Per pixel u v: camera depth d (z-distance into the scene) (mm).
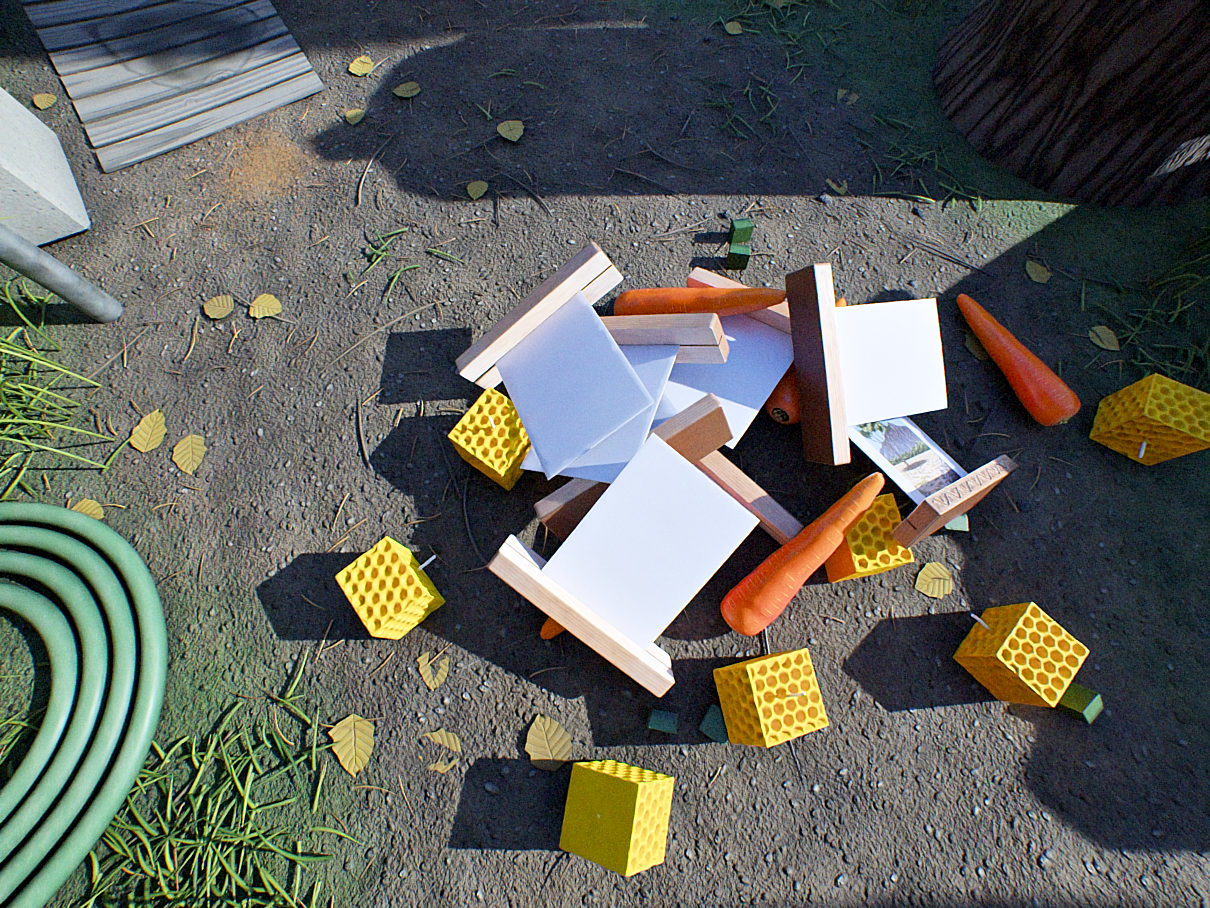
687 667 460
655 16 802
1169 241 635
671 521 418
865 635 467
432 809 417
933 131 706
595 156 686
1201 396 493
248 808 417
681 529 418
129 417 547
